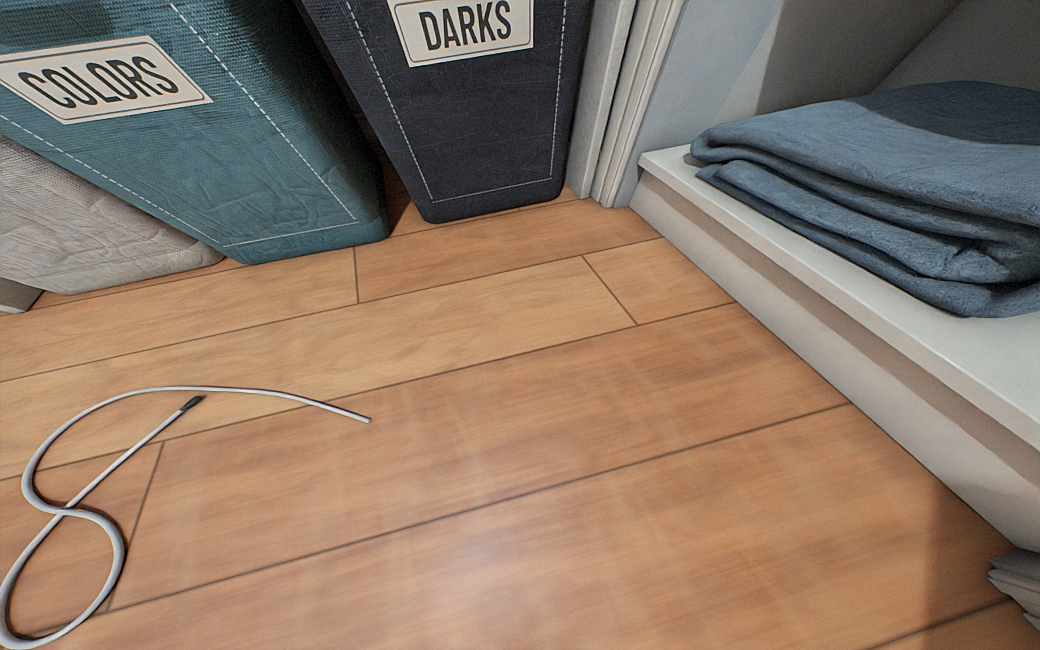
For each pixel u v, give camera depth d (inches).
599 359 14.15
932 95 12.09
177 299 18.81
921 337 9.01
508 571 9.77
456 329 15.82
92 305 19.06
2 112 10.38
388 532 10.65
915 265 9.37
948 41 14.16
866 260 10.40
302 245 19.40
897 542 9.51
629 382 13.36
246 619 9.54
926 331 9.12
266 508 11.39
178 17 9.22
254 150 13.34
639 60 13.44
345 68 12.09
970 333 8.98
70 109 10.68
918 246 9.36
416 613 9.33
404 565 10.06
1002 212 7.61
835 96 16.72
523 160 18.15
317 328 16.56
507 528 10.47
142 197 14.23
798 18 12.43
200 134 12.30
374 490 11.49
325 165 14.78
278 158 13.90
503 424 12.65
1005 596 8.64
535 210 21.75
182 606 9.84
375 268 19.21
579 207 21.58
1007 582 8.55
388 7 10.57
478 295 17.16
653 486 10.91
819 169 10.61
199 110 11.54
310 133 13.39
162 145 12.38
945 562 9.15
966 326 9.12
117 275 19.08
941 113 11.33
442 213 20.45
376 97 13.07
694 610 8.93
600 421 12.43
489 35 12.03
